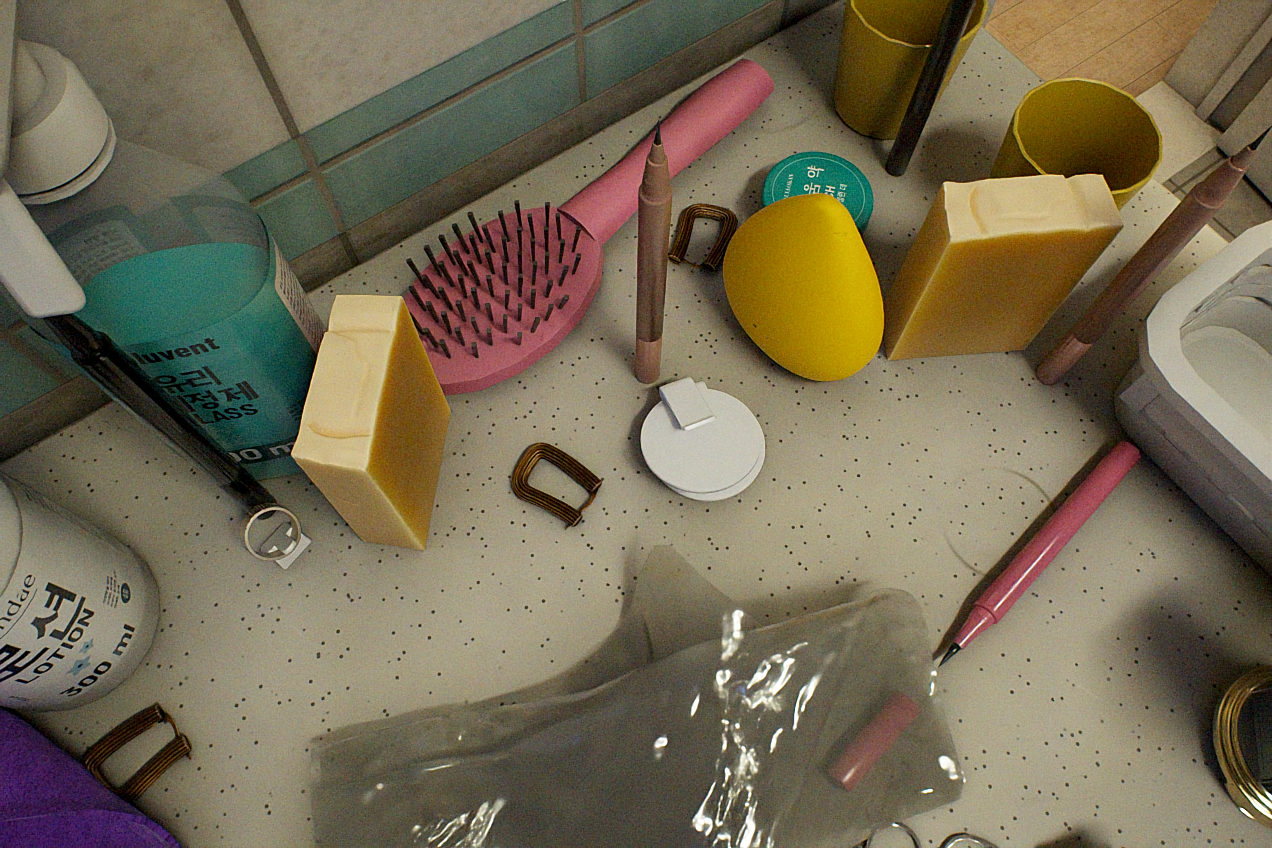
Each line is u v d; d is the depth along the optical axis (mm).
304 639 357
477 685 352
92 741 342
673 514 379
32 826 328
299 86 336
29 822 328
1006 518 381
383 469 309
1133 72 1505
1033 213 329
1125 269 333
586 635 360
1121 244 435
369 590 365
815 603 366
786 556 373
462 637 359
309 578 367
